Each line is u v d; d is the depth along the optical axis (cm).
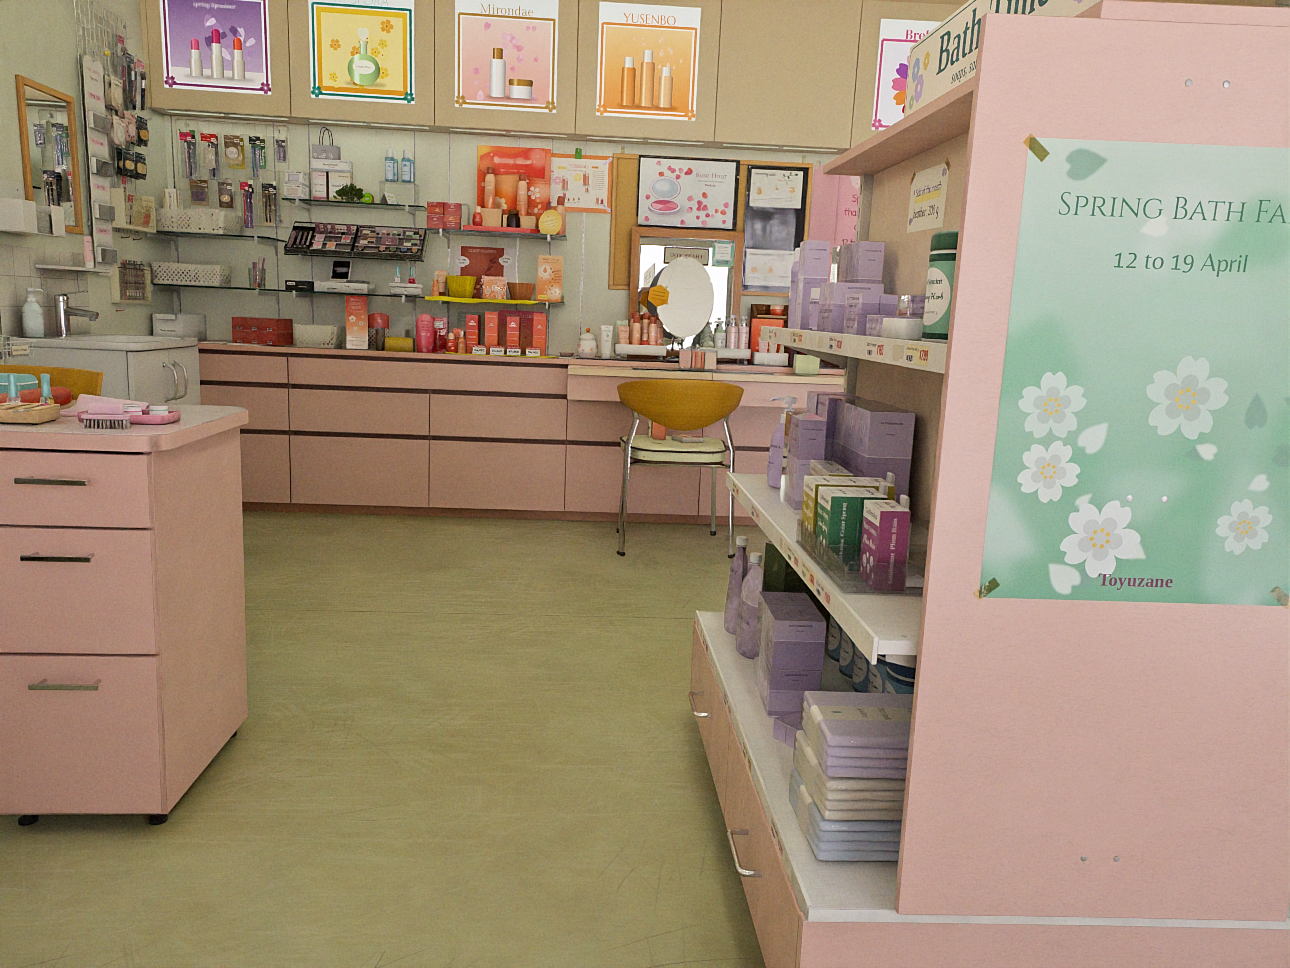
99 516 174.1
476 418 456.9
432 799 201.8
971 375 109.8
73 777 182.4
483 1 440.0
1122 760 119.3
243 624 225.1
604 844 187.6
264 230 469.5
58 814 185.4
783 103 454.6
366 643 290.9
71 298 378.7
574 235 478.1
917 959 124.6
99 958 151.3
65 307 361.9
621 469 465.1
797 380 437.9
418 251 457.3
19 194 343.6
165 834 185.5
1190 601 116.0
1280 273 109.7
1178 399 111.6
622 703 254.5
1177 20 105.7
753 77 451.8
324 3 436.5
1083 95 105.1
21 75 341.4
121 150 410.4
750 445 466.7
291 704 245.7
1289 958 127.5
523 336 483.2
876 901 124.2
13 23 339.5
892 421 181.0
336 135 463.8
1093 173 106.5
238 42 437.3
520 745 227.9
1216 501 114.0
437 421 456.1
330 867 176.7
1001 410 110.6
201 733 202.0
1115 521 113.8
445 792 204.8
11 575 175.1
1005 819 119.8
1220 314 110.1
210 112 445.3
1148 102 105.6
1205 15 105.7
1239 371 111.4
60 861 176.0
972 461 111.6
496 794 204.8
